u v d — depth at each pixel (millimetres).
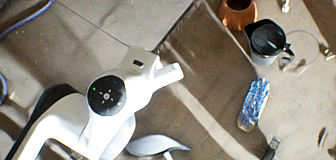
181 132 1286
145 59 844
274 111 1277
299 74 1307
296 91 1291
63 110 755
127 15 2370
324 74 1300
